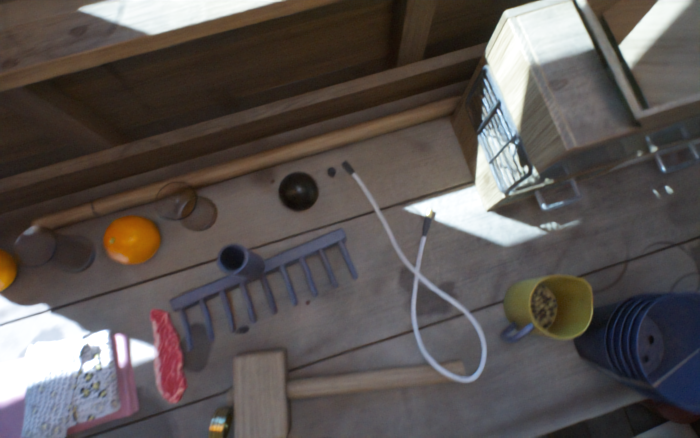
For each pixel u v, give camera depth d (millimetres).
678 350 548
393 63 706
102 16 403
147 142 623
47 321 636
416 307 641
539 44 434
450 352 628
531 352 628
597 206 676
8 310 639
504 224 669
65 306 653
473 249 661
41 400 586
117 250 591
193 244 661
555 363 625
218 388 616
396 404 612
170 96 652
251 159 662
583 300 564
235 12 405
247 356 569
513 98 480
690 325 526
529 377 620
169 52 560
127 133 714
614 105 420
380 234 666
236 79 662
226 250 501
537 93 430
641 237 665
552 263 656
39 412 582
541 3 445
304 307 641
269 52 624
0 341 630
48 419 581
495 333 634
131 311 639
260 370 564
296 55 650
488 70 513
